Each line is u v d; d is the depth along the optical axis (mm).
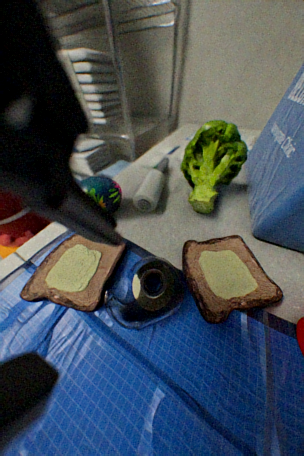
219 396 107
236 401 105
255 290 146
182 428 98
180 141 542
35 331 138
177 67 619
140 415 102
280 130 224
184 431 97
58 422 100
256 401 105
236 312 144
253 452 91
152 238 216
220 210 257
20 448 94
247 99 586
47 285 150
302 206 140
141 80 725
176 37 521
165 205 271
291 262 183
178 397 107
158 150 479
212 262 169
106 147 927
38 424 100
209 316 130
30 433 98
